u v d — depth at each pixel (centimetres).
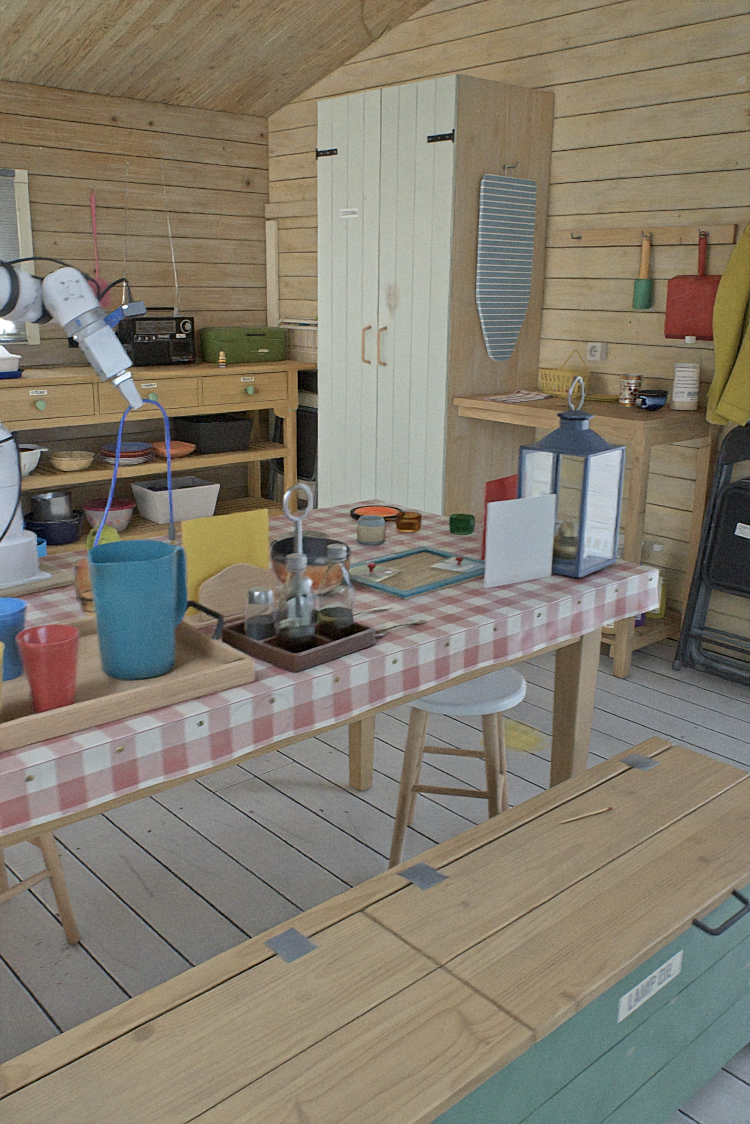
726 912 148.7
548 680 337.0
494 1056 112.3
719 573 337.4
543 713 311.0
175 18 388.2
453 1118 110.6
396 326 382.2
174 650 141.2
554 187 380.9
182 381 447.3
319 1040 114.6
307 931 133.4
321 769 273.3
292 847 236.1
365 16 412.7
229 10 389.3
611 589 187.1
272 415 538.2
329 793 260.5
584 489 183.7
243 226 505.2
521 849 153.5
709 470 347.2
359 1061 111.3
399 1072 109.8
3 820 113.4
